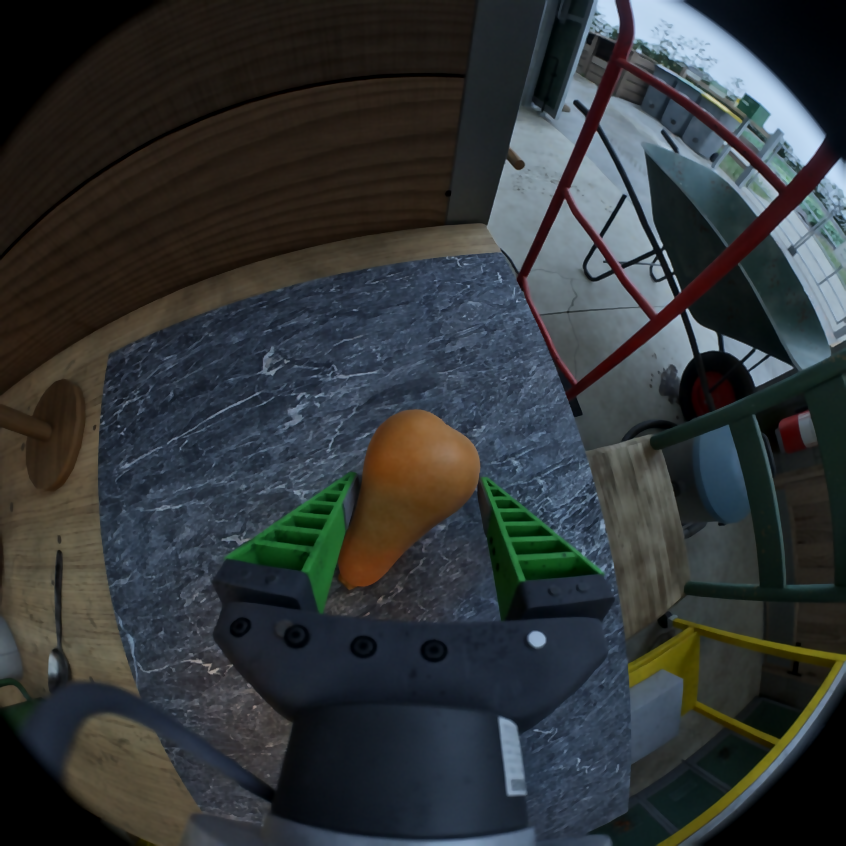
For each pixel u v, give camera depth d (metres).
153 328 0.253
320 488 0.217
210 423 0.225
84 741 0.116
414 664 0.069
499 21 0.092
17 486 0.195
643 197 1.520
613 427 1.041
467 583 0.203
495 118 0.179
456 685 0.063
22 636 0.141
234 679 0.173
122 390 0.230
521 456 0.228
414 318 0.255
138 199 0.156
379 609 0.196
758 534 0.312
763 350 0.534
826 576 0.505
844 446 0.162
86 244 0.161
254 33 0.077
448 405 0.236
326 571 0.125
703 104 1.563
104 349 0.246
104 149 0.099
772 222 0.156
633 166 1.670
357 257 0.277
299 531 0.127
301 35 0.090
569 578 0.100
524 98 1.771
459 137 0.197
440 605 0.199
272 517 0.210
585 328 1.148
